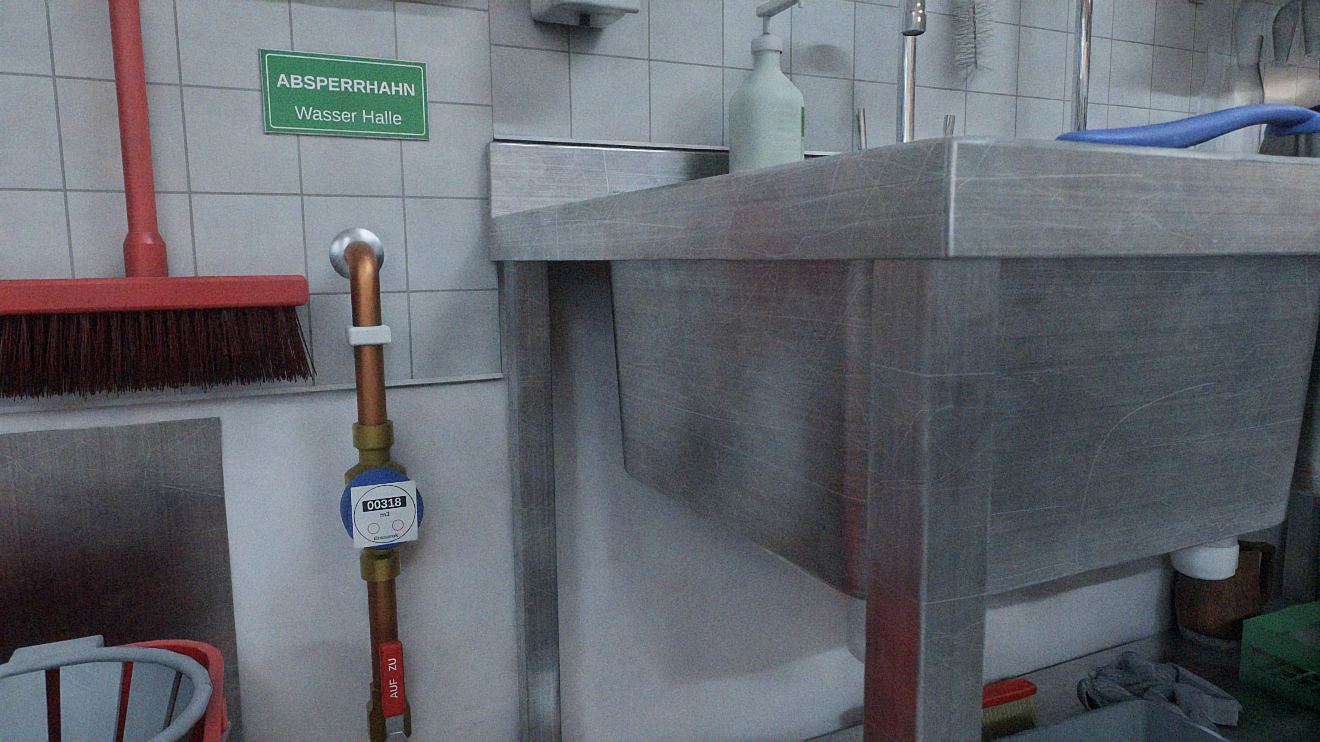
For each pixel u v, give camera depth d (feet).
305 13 2.807
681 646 3.732
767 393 1.928
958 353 1.219
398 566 2.928
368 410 2.823
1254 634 4.393
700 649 3.777
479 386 3.217
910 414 1.239
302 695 3.064
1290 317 2.039
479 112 3.084
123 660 2.226
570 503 3.431
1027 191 1.152
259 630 2.977
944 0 3.934
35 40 2.510
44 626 2.684
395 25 2.930
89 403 2.664
